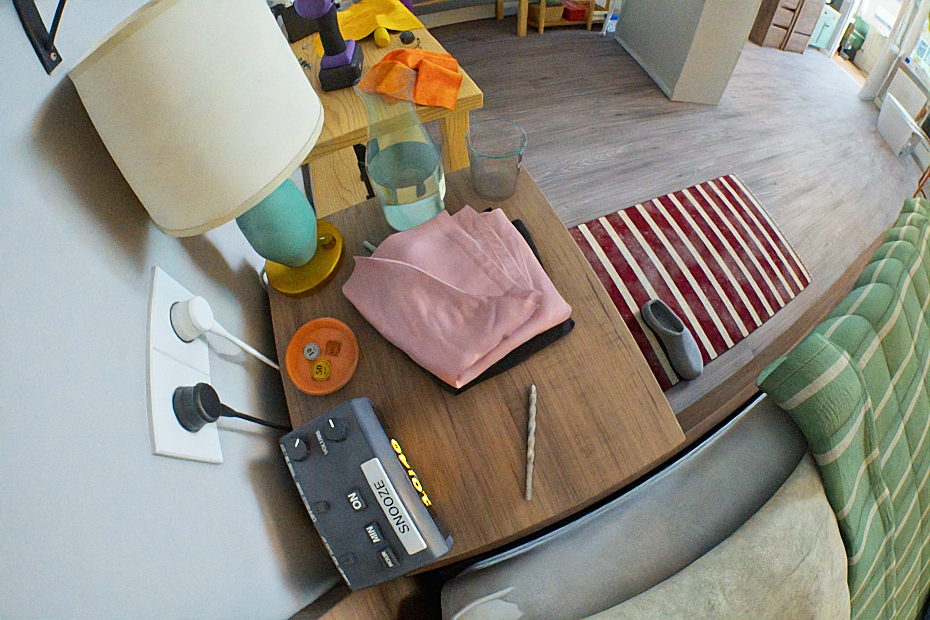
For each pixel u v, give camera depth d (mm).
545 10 1772
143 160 168
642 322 1005
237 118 193
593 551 319
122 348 181
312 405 368
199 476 213
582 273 434
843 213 1220
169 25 119
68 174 140
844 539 192
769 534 218
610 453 336
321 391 361
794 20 1875
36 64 78
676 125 1448
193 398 216
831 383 280
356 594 277
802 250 1116
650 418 349
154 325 221
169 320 244
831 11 1883
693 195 1234
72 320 134
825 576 149
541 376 378
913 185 1434
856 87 2235
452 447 347
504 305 355
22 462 57
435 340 347
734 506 305
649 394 362
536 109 1480
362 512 265
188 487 193
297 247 375
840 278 884
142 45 114
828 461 242
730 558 222
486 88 1568
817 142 1493
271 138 225
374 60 629
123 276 201
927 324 356
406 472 296
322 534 257
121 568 89
